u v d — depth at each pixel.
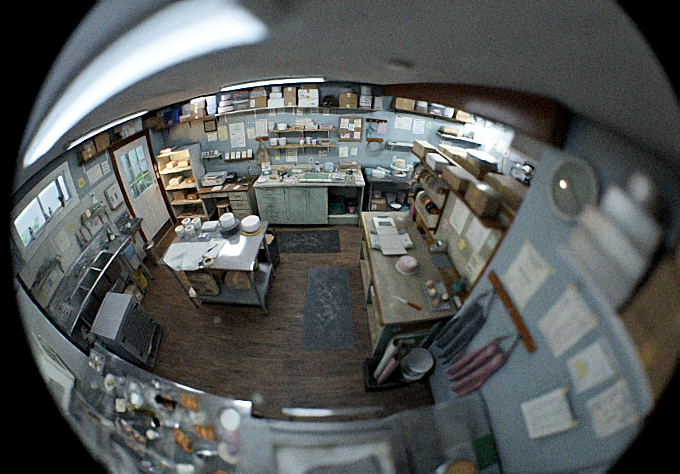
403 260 1.850
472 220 1.384
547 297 0.661
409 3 0.191
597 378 0.280
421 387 1.725
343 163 3.574
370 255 1.986
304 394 1.615
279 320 2.264
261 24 0.189
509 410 0.679
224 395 1.419
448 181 1.431
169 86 0.693
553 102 0.456
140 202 2.417
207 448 0.537
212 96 2.459
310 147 3.488
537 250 0.749
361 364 1.935
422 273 1.837
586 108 0.313
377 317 1.888
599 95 0.179
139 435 0.344
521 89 0.559
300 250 3.255
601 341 0.329
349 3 0.212
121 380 0.585
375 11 0.241
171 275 2.481
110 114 0.596
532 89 0.478
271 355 1.900
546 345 0.604
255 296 2.179
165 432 0.489
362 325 2.323
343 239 3.557
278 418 1.368
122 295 1.293
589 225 0.330
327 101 2.886
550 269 0.662
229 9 0.117
